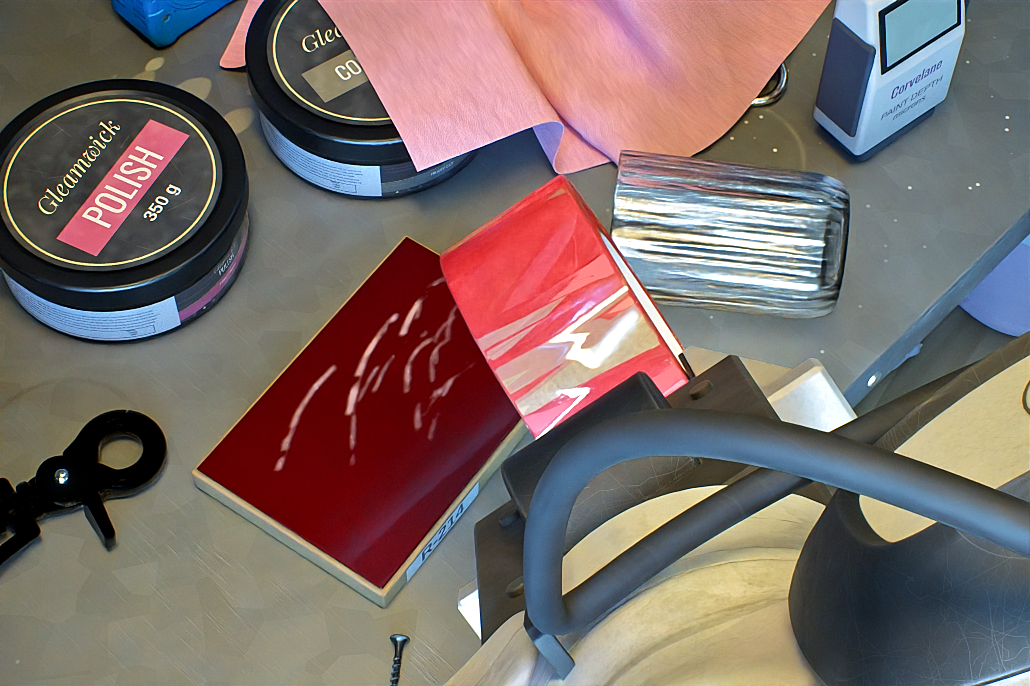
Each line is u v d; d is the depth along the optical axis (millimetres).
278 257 889
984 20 974
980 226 903
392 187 898
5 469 827
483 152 924
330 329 851
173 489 822
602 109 919
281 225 899
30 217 842
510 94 883
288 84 885
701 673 302
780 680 289
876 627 269
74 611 791
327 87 884
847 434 333
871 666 267
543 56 928
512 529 479
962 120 938
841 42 867
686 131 923
